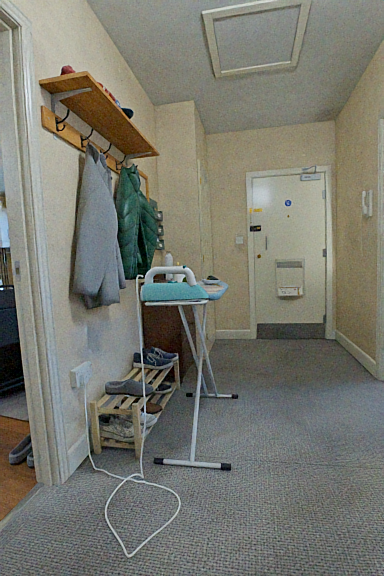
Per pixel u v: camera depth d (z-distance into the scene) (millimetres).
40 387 1277
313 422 1753
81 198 1486
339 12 1792
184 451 1536
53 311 1304
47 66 1311
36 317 1252
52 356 1290
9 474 1397
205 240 3084
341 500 1171
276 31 1937
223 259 3659
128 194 1799
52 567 939
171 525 1094
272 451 1504
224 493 1240
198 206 2875
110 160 1873
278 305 3602
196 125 2880
